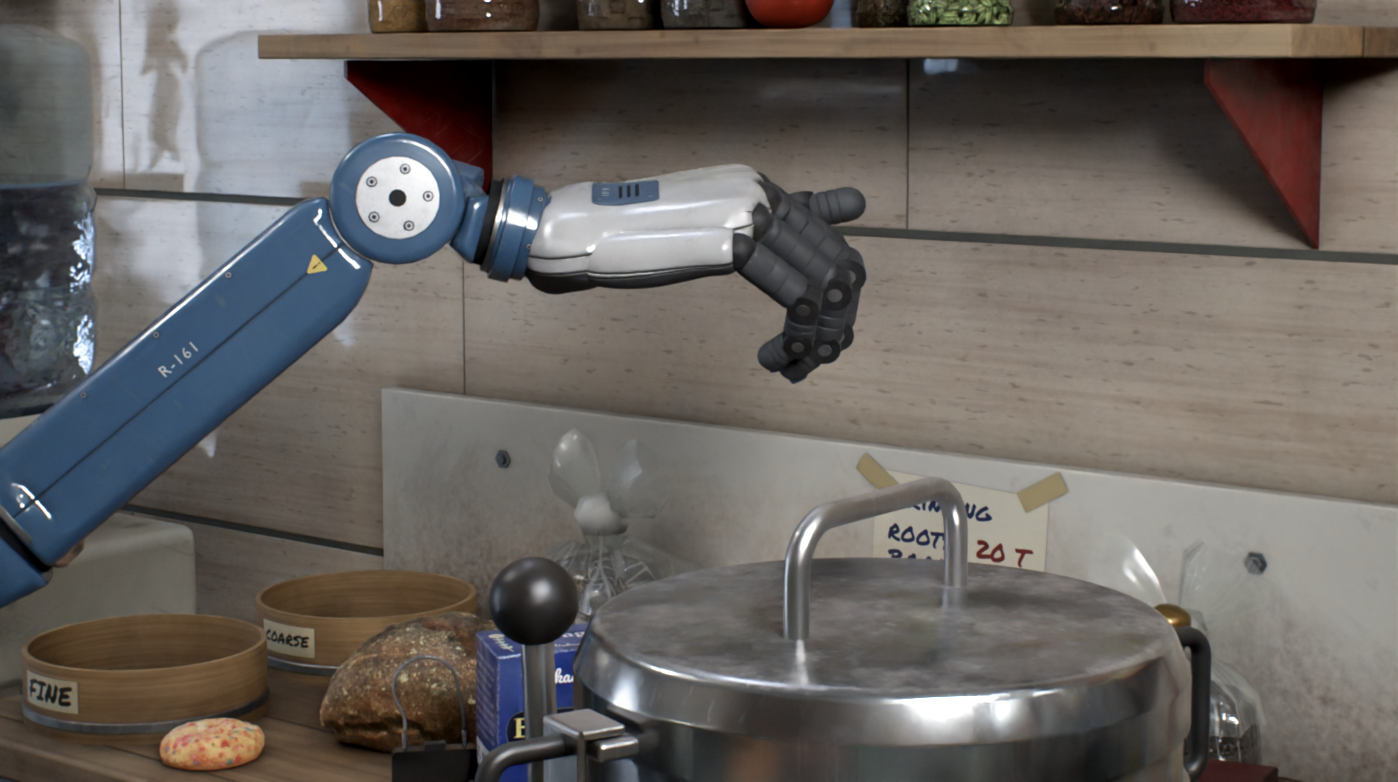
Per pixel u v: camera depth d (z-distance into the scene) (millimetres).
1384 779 1575
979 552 1755
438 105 1992
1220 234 1638
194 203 2298
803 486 1850
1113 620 737
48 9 2413
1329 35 1423
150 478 1355
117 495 1348
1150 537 1668
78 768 1660
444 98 1998
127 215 2362
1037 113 1719
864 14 1678
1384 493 1580
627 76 1952
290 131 2206
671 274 1370
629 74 1951
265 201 2238
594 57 1708
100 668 1857
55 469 1341
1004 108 1736
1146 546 1670
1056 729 663
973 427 1774
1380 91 1560
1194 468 1665
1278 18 1454
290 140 2207
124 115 2352
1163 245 1667
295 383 2230
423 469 2106
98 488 1345
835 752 654
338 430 2199
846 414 1844
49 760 1680
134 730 1701
